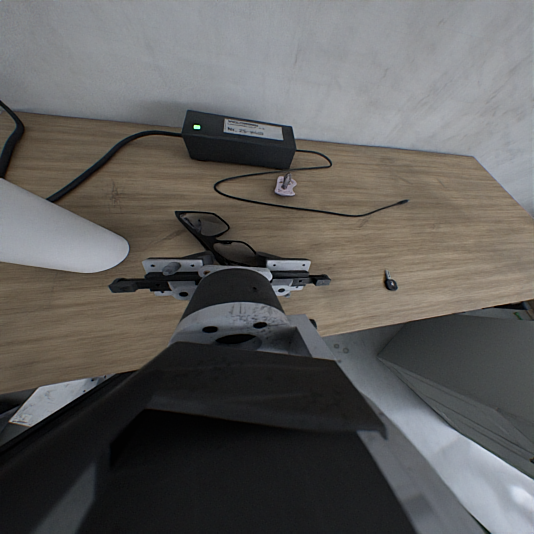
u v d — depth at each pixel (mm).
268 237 235
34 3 171
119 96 253
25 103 249
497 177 594
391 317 217
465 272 273
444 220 320
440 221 316
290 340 72
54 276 171
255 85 257
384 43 226
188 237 214
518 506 852
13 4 170
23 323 152
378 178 339
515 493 872
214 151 251
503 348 701
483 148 444
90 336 156
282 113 302
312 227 257
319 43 220
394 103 305
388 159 376
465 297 252
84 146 245
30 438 232
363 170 342
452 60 252
